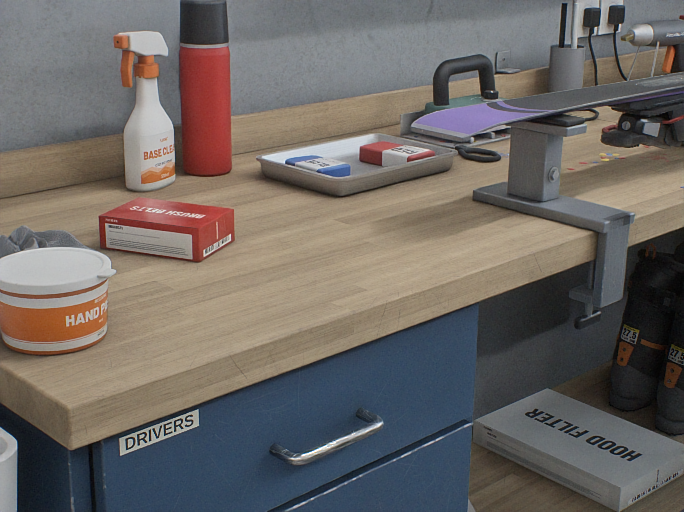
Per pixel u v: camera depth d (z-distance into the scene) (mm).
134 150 1504
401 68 2002
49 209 1438
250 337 1039
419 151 1659
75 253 1051
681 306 2293
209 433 1039
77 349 999
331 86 1892
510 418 2281
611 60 2413
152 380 949
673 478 2147
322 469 1163
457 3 2065
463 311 1270
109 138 1576
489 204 1492
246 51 1747
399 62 1995
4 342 1011
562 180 1622
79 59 1546
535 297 2479
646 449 2162
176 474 1022
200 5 1535
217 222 1271
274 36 1779
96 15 1548
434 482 1309
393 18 1957
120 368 968
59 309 977
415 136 1872
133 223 1258
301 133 1830
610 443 2184
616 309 2740
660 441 2195
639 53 2485
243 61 1748
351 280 1194
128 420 940
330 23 1857
